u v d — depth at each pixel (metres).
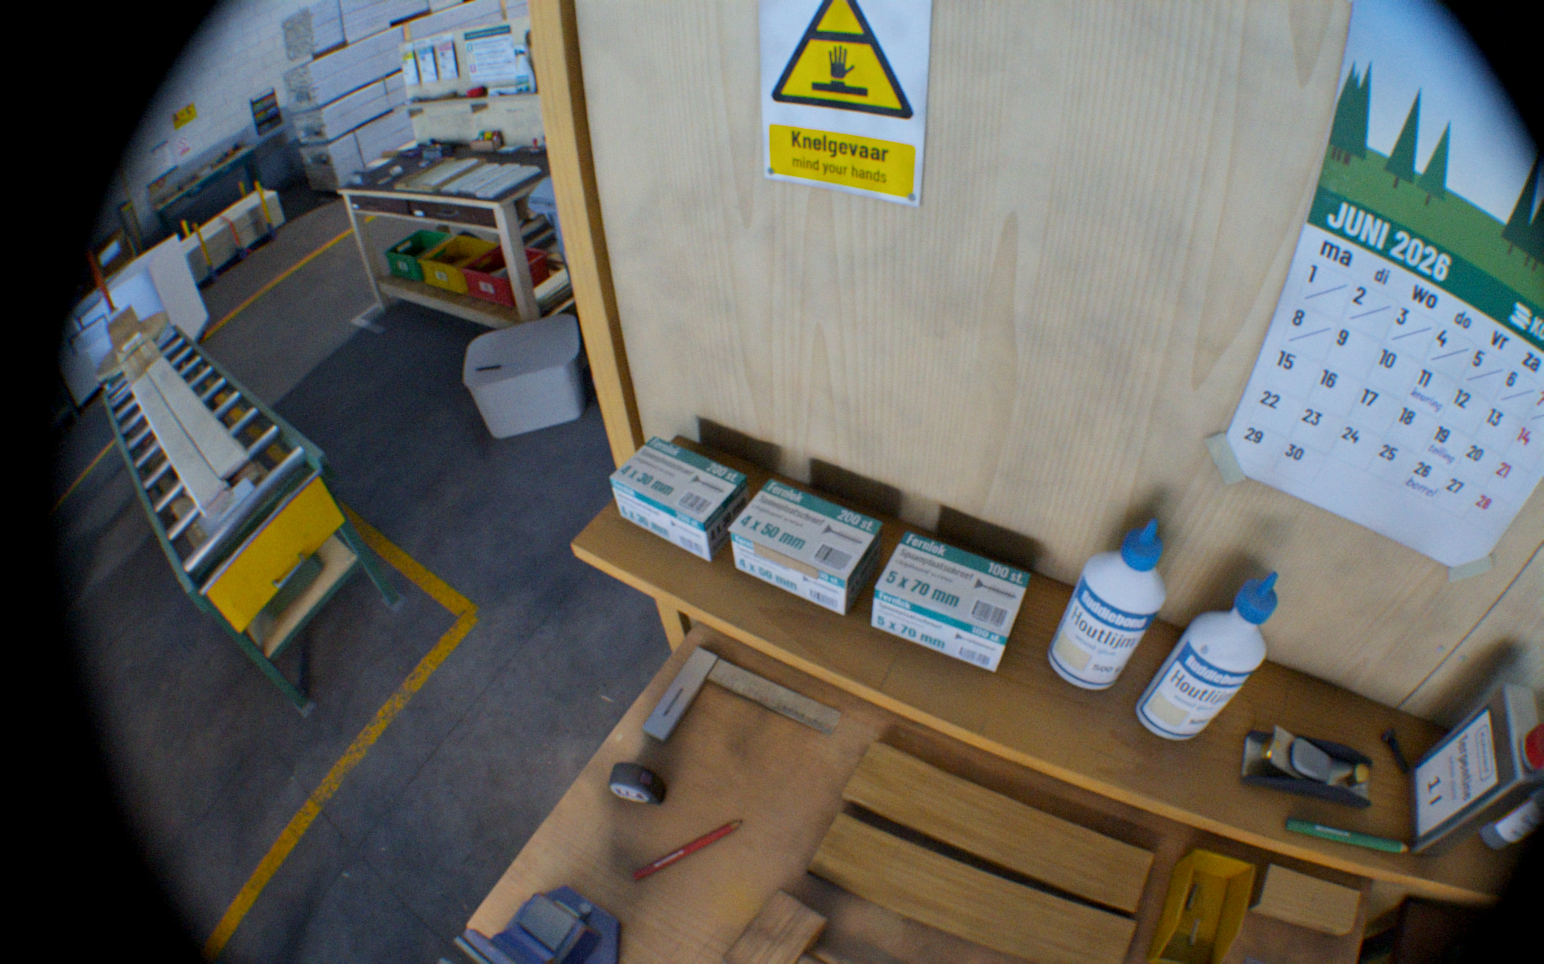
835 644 0.656
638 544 0.739
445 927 1.440
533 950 0.662
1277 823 0.499
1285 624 0.586
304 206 5.675
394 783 1.731
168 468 1.603
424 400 3.036
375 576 2.078
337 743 1.794
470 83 2.923
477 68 2.832
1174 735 0.564
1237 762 0.549
